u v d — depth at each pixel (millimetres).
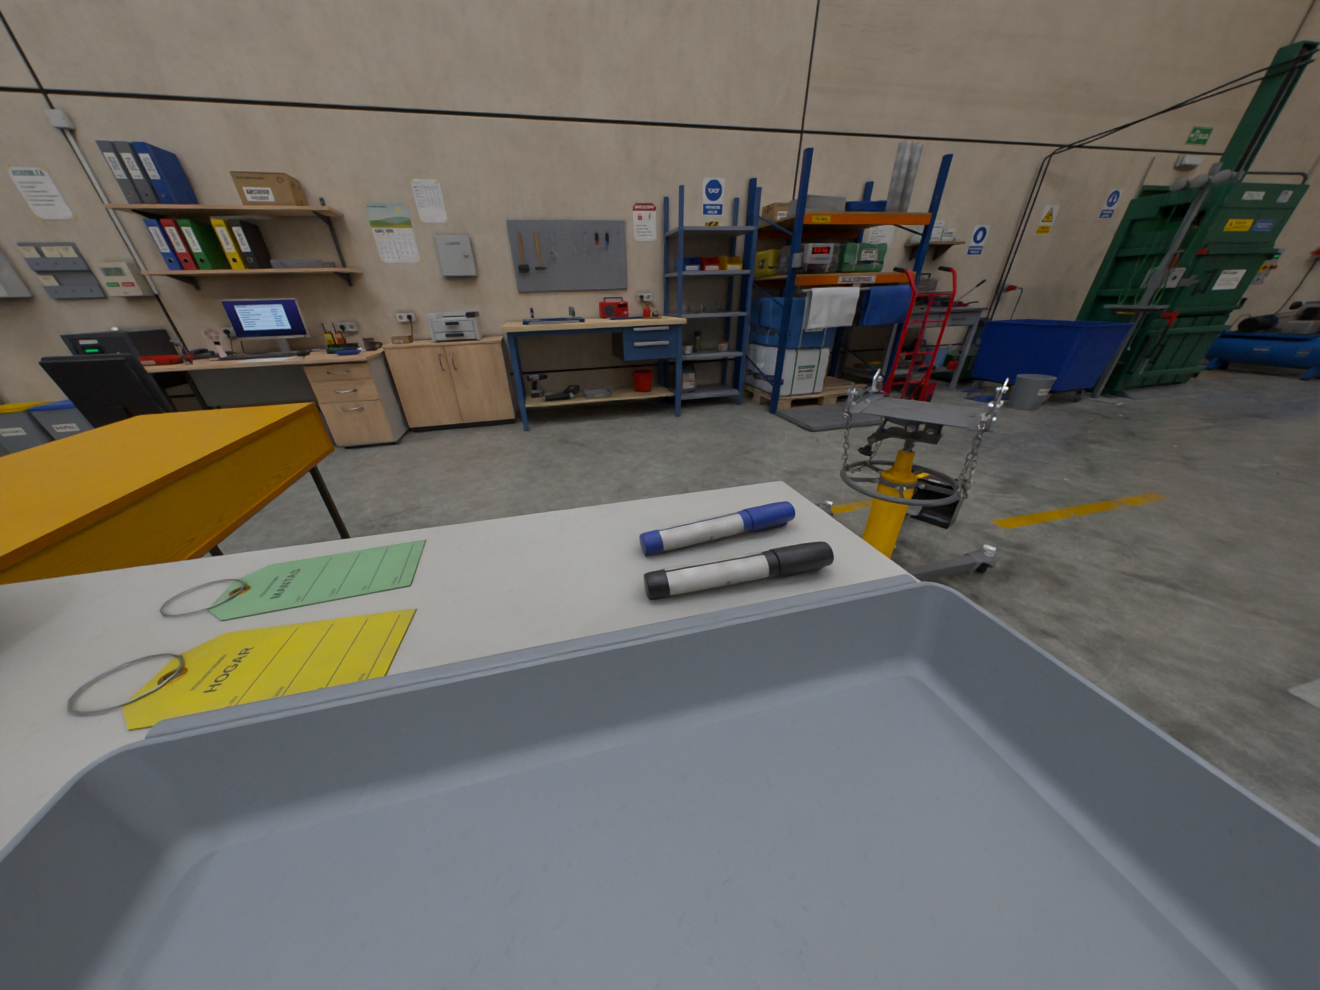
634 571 299
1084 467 2490
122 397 2110
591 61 2995
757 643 191
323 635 249
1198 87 4130
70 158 2638
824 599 199
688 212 3599
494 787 166
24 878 116
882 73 3448
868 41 3322
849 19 3228
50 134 2573
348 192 3023
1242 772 934
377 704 157
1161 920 126
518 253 3434
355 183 3009
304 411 1343
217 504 949
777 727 185
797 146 3555
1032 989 114
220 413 1296
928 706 192
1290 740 995
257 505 1065
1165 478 2320
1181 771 130
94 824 132
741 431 3331
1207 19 3846
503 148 3109
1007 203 4238
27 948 112
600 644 177
